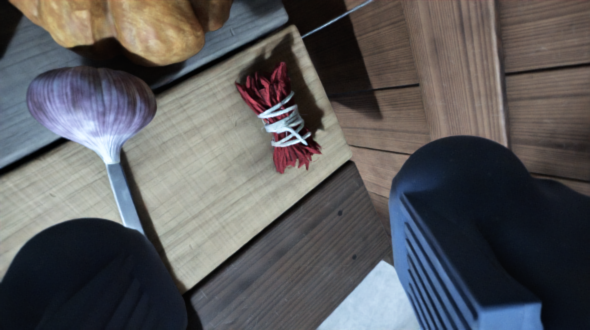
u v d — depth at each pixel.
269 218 0.249
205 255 0.224
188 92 0.199
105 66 0.173
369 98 0.524
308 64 0.245
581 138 0.286
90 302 0.052
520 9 0.274
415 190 0.058
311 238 0.277
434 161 0.057
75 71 0.125
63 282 0.054
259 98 0.204
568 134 0.293
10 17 0.149
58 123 0.127
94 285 0.055
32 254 0.057
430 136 0.433
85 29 0.133
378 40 0.438
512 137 0.343
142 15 0.137
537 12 0.265
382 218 0.721
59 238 0.059
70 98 0.122
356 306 1.487
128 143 0.186
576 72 0.263
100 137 0.141
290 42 0.233
